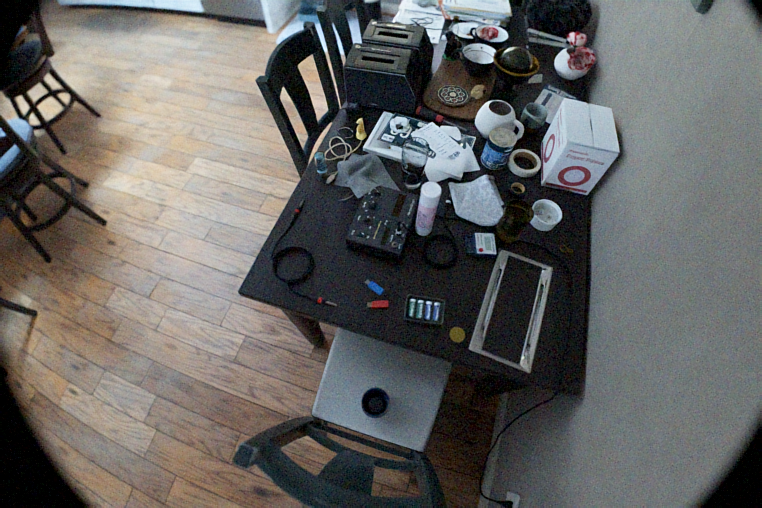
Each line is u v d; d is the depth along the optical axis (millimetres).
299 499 551
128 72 2648
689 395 515
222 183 2092
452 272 1004
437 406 1094
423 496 631
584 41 1428
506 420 1380
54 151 2201
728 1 603
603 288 930
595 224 1095
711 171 609
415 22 1654
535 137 1296
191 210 1986
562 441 885
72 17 3190
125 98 2482
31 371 1466
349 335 1198
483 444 1433
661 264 702
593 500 659
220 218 1966
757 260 454
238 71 2651
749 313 444
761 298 428
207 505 1268
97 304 1676
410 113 1338
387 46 1299
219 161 2179
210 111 2413
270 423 1449
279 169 2160
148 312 1670
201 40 2876
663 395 577
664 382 586
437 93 1365
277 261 1004
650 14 1005
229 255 1850
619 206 963
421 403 1094
